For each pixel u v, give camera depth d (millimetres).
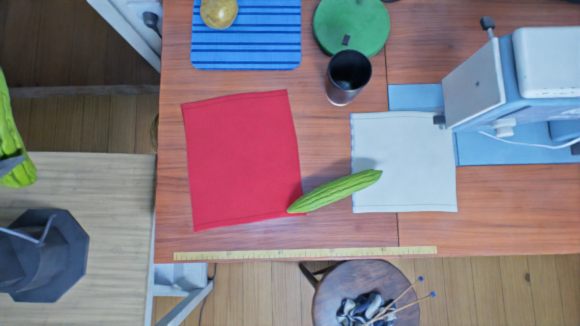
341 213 562
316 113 590
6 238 583
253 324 1238
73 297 649
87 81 1387
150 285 683
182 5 622
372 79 600
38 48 1410
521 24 617
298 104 592
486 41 611
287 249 553
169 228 559
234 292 1256
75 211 675
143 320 649
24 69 1395
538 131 584
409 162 571
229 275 1266
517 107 349
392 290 819
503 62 356
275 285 1260
